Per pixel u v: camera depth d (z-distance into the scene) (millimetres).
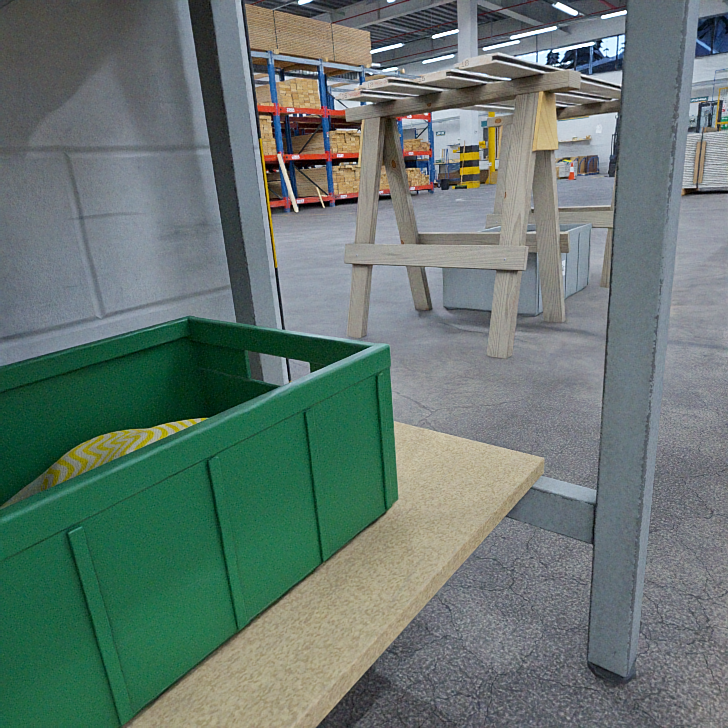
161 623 355
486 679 635
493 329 1709
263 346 599
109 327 728
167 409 676
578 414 1279
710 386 1375
